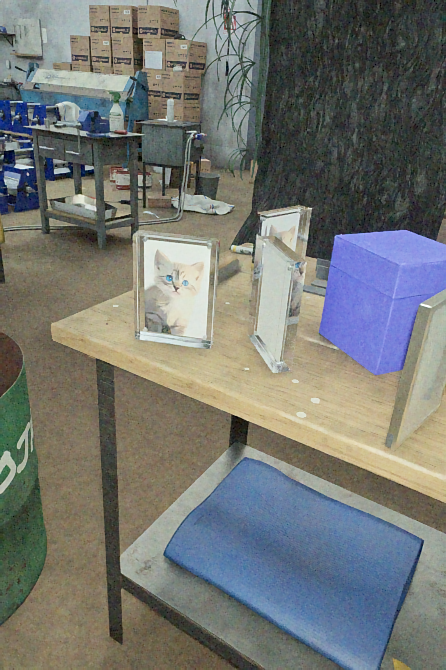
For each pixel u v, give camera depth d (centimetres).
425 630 106.6
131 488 170.3
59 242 402.4
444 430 66.1
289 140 255.2
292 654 100.3
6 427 111.9
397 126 227.0
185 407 213.5
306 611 104.9
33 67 793.7
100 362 91.2
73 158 375.0
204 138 781.2
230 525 122.9
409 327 75.8
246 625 104.9
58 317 282.5
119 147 384.5
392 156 231.8
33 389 218.6
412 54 215.4
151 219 483.4
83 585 137.7
